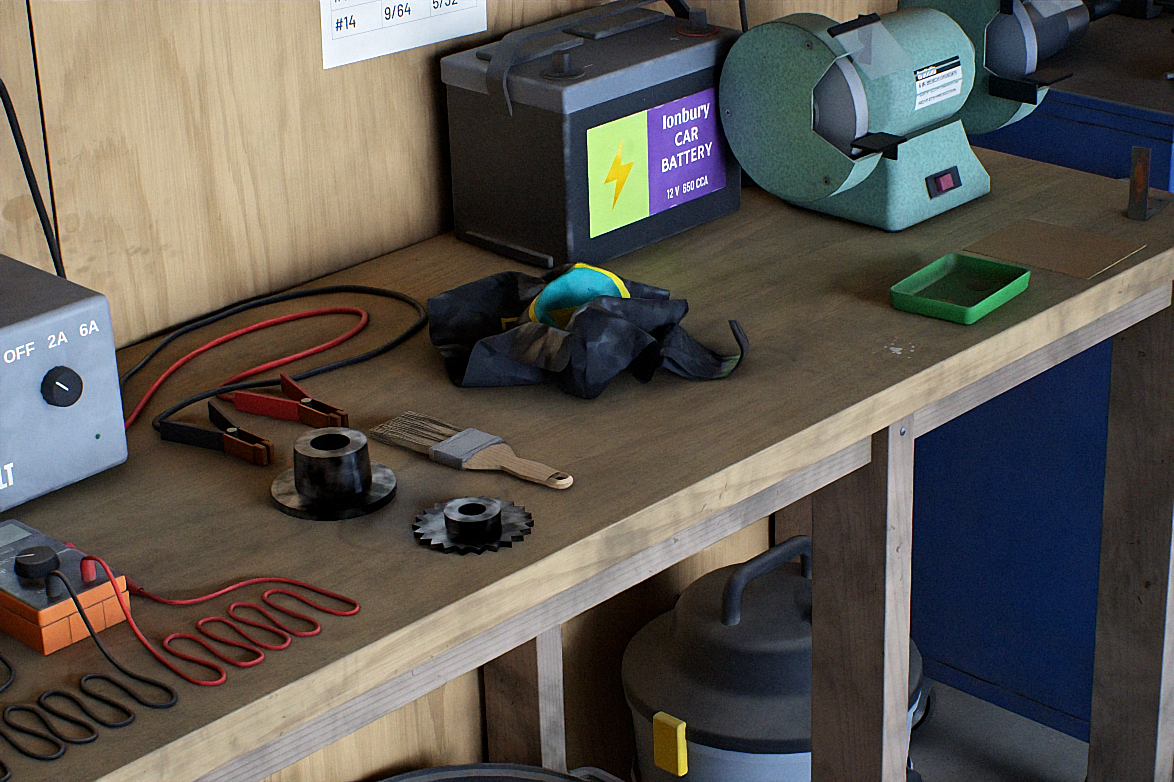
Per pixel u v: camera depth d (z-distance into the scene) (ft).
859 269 7.812
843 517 7.407
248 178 7.595
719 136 8.175
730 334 7.343
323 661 5.605
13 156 6.951
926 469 10.007
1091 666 9.714
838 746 7.738
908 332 7.313
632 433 6.708
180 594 5.927
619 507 6.289
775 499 6.954
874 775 7.663
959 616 10.132
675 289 7.700
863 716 7.615
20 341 6.213
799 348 7.226
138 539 6.207
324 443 6.415
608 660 9.531
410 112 8.018
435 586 5.924
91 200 7.186
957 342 7.230
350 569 6.019
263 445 6.595
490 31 8.185
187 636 5.719
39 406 6.309
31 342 6.238
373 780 8.729
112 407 6.481
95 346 6.388
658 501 6.315
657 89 7.890
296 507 6.287
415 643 5.773
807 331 7.346
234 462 6.615
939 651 10.275
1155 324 8.396
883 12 9.729
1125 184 8.491
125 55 7.140
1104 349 9.187
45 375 6.294
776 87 7.882
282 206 7.725
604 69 7.743
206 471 6.568
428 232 8.220
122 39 7.118
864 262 7.868
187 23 7.272
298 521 6.273
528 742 8.891
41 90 6.963
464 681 8.947
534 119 7.715
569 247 7.793
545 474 6.414
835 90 7.766
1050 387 9.424
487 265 7.951
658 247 8.056
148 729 5.354
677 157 8.047
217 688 5.508
